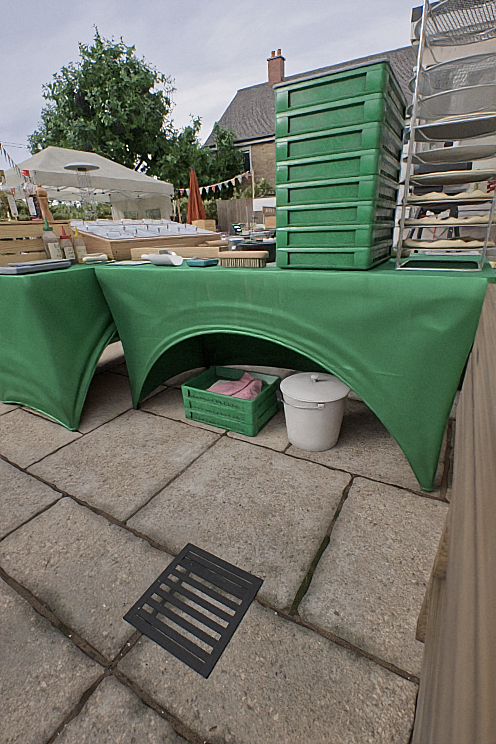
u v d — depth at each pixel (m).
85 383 1.663
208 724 0.647
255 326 1.233
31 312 1.411
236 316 1.255
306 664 0.735
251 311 1.212
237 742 0.621
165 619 0.836
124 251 1.835
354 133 0.886
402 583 0.894
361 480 1.267
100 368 2.443
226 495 1.225
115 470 1.380
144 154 16.490
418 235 3.346
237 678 0.716
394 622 0.806
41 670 0.739
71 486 1.300
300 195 1.011
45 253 1.674
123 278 1.466
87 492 1.267
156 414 1.801
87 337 1.619
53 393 1.606
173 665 0.743
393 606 0.840
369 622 0.809
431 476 1.164
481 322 0.496
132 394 1.806
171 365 2.074
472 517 0.258
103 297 1.641
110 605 0.872
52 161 8.463
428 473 1.165
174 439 1.570
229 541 1.043
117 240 1.788
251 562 0.973
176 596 0.890
